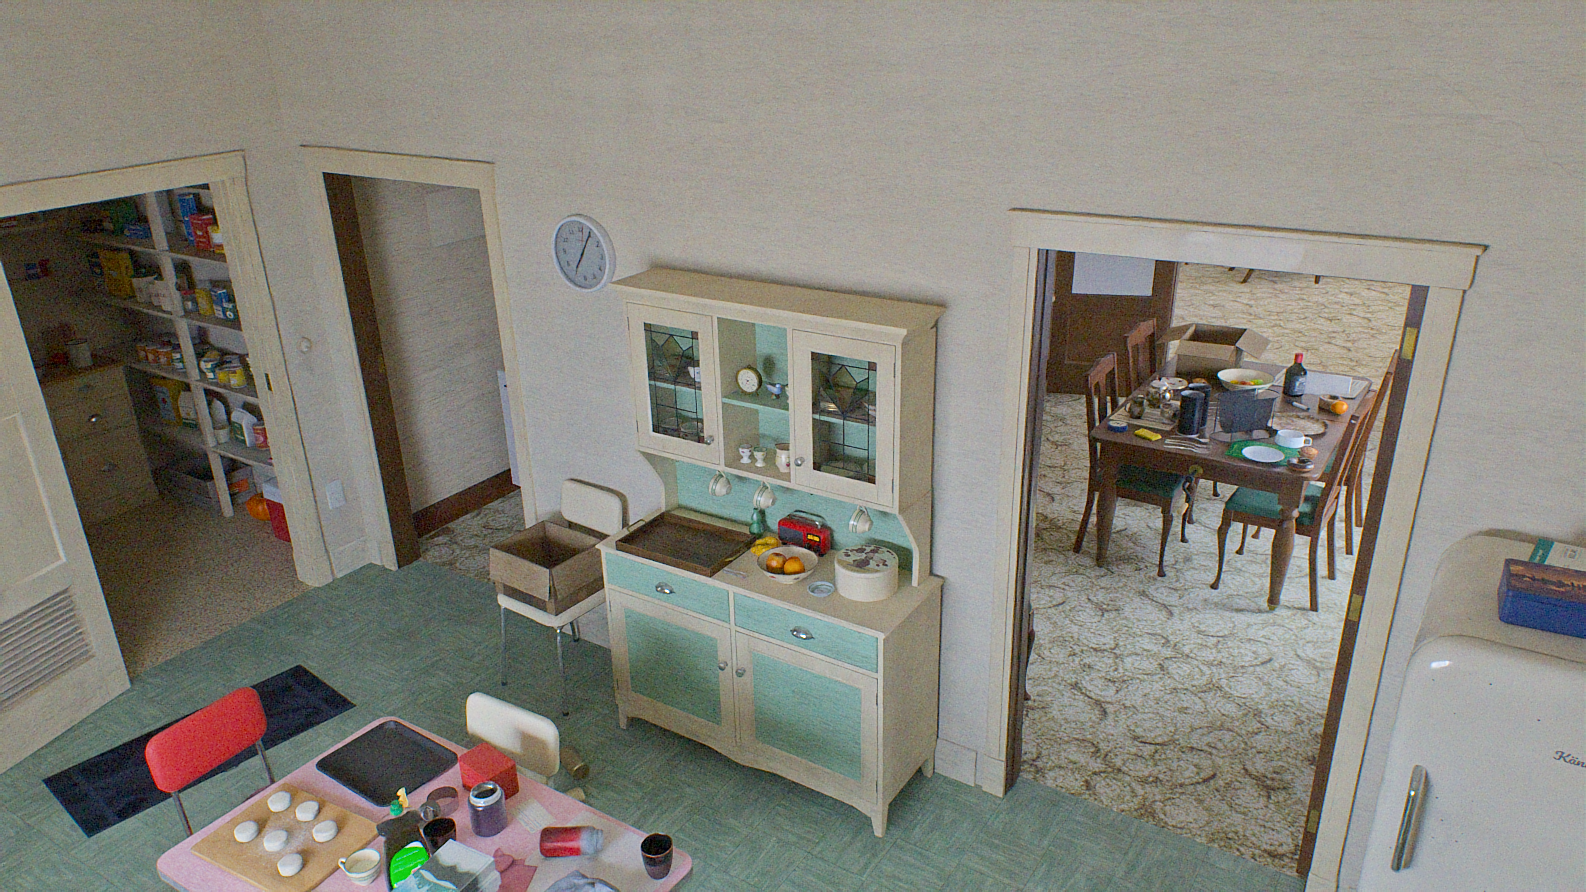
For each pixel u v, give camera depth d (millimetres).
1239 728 4582
